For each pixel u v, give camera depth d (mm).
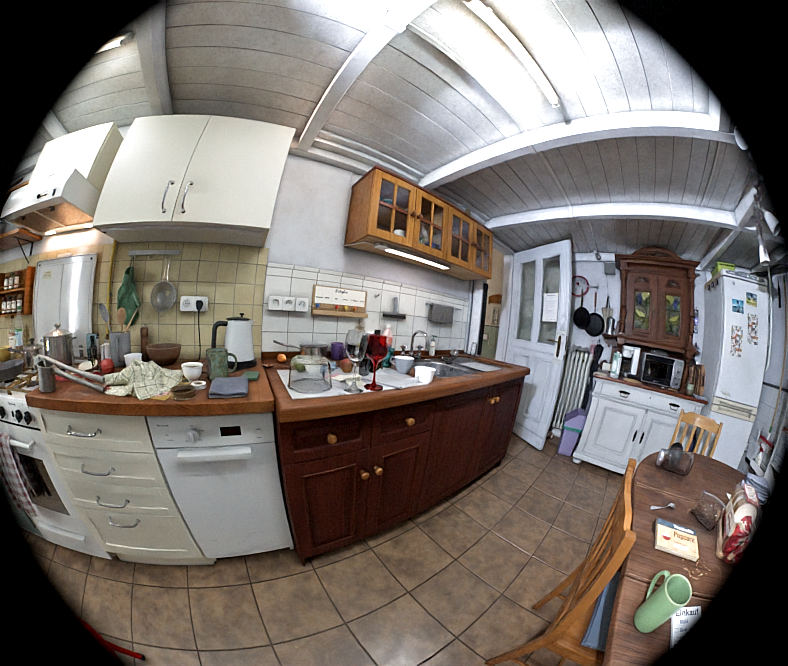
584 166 751
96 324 526
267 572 651
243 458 595
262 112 672
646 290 1212
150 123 297
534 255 2186
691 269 707
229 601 416
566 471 1531
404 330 1681
